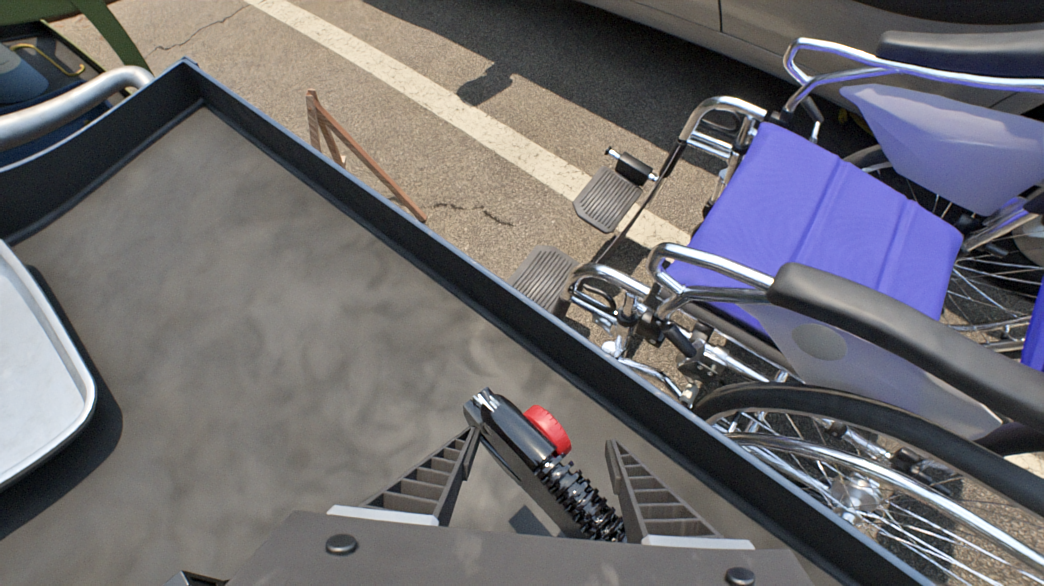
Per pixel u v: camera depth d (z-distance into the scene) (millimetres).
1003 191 765
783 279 520
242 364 363
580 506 183
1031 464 1026
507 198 1511
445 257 356
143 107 481
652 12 1439
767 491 266
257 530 304
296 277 399
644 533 139
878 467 558
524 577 103
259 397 349
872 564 239
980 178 770
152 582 288
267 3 2221
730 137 1030
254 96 1851
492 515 301
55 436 329
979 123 720
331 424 336
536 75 1792
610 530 180
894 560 225
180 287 402
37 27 1300
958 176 788
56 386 350
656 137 1598
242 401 348
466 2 2066
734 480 285
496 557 109
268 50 2005
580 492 185
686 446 298
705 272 750
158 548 298
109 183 476
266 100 1831
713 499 296
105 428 342
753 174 863
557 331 311
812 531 261
